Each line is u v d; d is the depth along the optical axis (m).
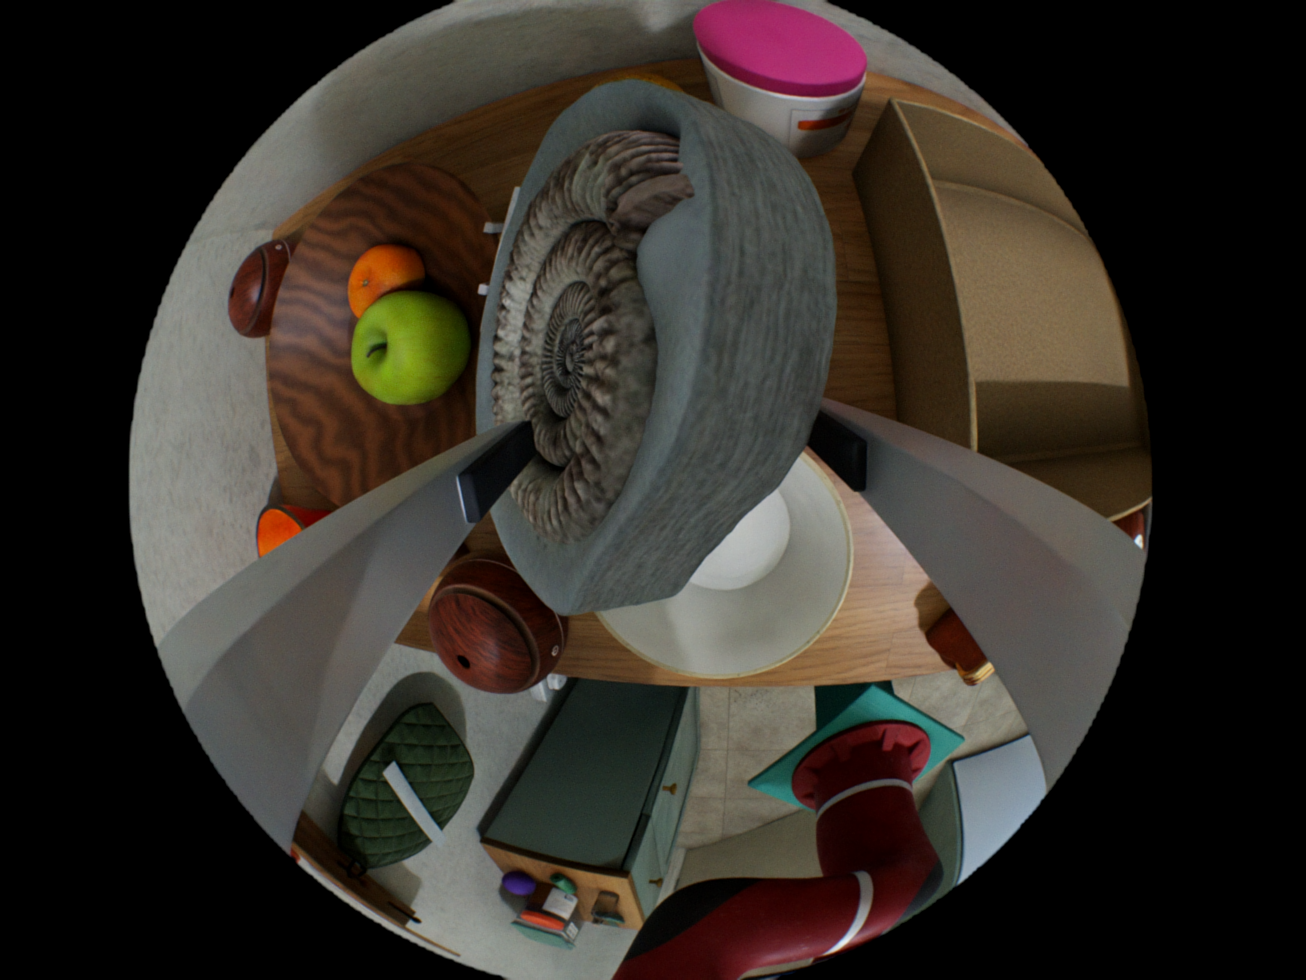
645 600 0.093
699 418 0.057
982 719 1.246
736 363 0.056
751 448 0.063
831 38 0.122
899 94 0.202
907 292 0.206
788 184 0.056
